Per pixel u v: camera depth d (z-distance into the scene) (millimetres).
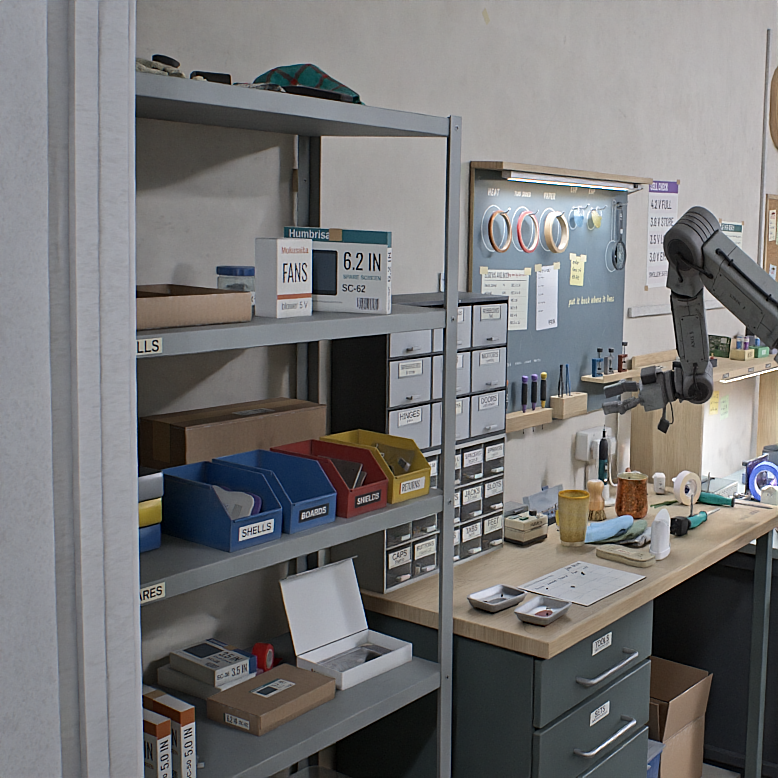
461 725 2338
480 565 2647
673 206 3817
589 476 3439
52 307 1175
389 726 2434
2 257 1081
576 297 3282
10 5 1065
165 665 2071
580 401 3259
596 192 3335
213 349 1651
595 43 3298
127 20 1227
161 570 1634
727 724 3569
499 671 2280
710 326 4157
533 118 3049
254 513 1824
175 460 1934
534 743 2255
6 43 1065
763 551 3316
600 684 2453
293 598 2170
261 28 2195
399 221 2603
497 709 2290
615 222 3448
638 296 3651
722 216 4175
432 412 2509
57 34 1154
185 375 2102
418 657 2380
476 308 2622
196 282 2108
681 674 3455
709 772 3452
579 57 3227
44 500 1137
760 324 2348
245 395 2236
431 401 2508
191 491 1769
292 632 2148
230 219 2167
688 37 3820
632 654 2497
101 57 1202
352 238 1984
